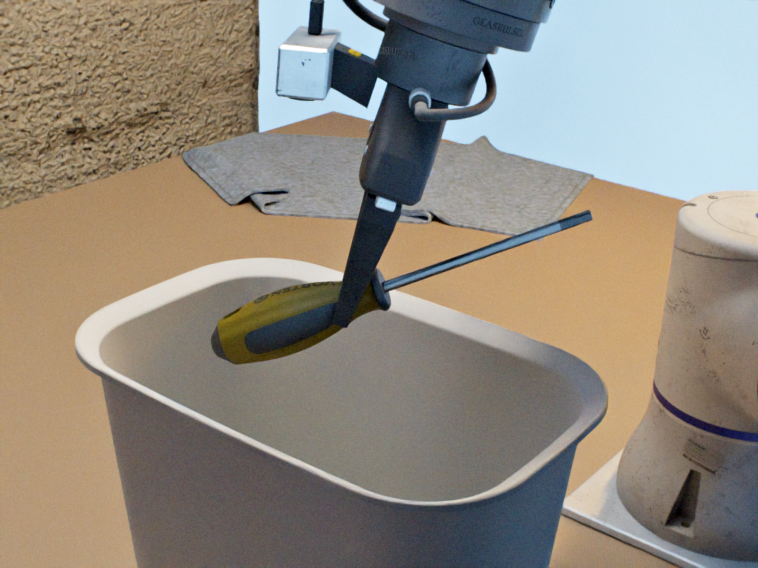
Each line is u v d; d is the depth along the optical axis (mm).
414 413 751
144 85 2343
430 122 566
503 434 709
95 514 1045
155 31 2326
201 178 1910
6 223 1698
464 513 553
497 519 572
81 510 1050
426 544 558
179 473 647
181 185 1875
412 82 570
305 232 1701
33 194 2207
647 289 1548
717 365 942
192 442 627
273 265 789
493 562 588
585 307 1489
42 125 2173
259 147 2063
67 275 1532
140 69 2325
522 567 625
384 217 582
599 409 617
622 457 1088
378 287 621
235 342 632
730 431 969
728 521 985
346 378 780
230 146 2062
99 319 703
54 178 2238
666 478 1014
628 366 1342
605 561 1005
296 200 1814
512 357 690
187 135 2484
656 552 1011
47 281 1512
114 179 1893
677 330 983
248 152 2034
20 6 2062
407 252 1642
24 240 1640
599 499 1073
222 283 776
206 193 1844
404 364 746
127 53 2287
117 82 2287
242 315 634
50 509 1049
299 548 602
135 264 1573
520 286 1544
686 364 979
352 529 570
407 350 741
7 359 1311
